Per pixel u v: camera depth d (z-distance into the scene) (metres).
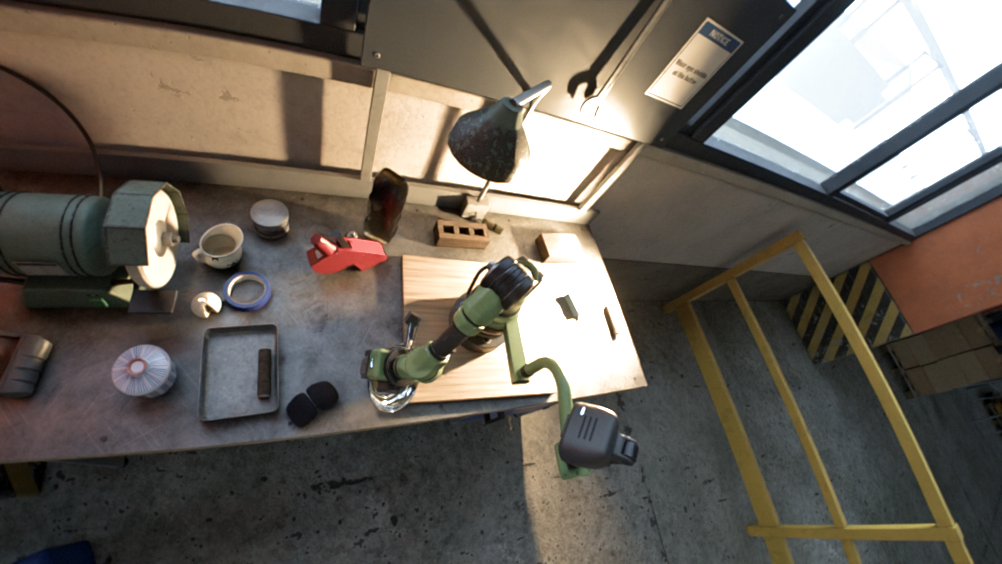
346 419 0.767
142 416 0.615
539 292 1.170
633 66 0.792
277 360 0.740
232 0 0.586
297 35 0.658
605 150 1.152
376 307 0.920
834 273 3.175
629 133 0.989
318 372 0.789
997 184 2.172
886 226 2.253
